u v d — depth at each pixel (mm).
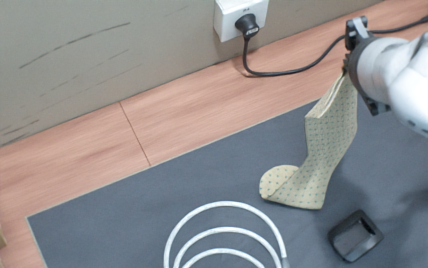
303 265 1315
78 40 1240
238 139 1423
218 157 1404
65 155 1395
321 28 1546
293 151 1416
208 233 1329
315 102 1465
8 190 1358
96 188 1367
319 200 1350
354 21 964
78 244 1317
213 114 1446
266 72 1492
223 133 1428
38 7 1125
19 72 1238
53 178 1373
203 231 1338
